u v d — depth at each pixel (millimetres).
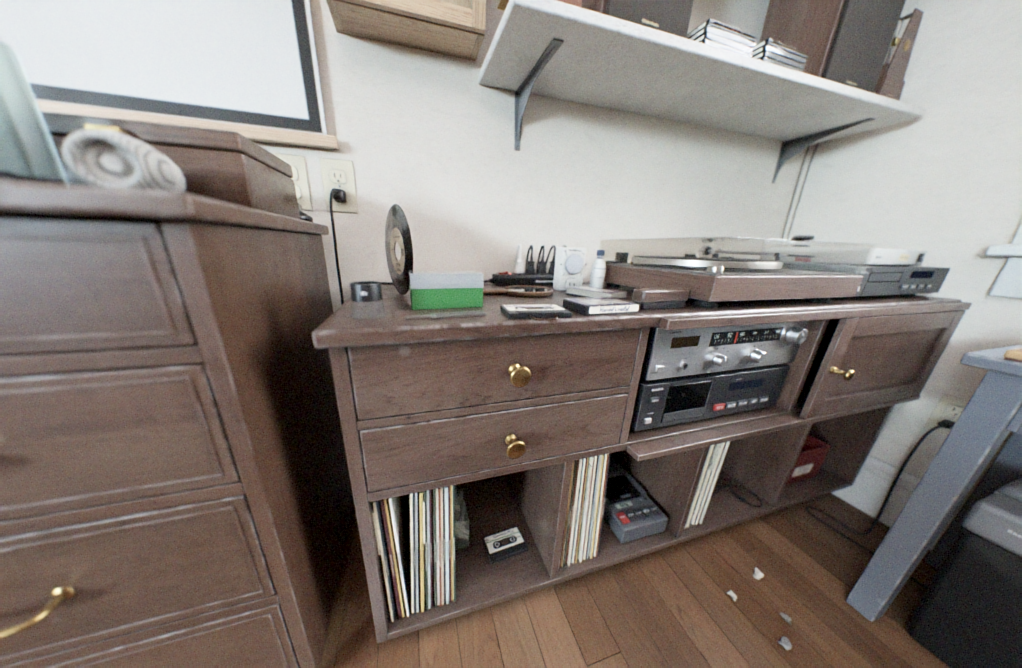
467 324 392
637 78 653
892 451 904
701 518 794
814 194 1039
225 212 292
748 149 967
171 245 266
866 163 918
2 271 241
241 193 385
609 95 728
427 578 564
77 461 297
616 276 743
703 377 608
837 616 678
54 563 320
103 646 366
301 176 652
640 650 612
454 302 480
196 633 398
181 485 333
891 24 706
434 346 403
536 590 646
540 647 612
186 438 319
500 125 737
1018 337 704
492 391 452
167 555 353
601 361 496
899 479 886
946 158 782
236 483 351
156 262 266
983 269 742
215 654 417
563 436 525
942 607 598
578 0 511
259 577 399
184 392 305
